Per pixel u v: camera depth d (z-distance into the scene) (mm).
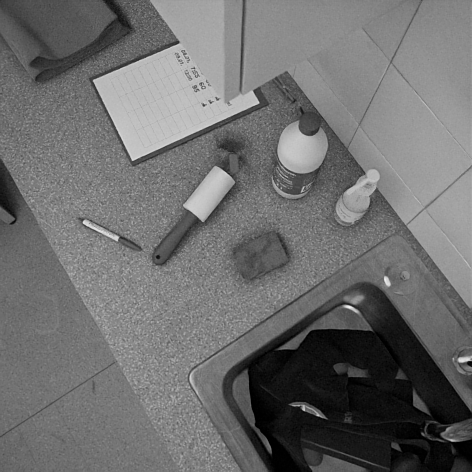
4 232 1942
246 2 378
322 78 1014
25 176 1047
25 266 1907
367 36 809
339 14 474
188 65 1124
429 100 761
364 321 1150
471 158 752
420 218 972
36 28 1093
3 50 1129
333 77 971
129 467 1723
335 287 995
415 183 920
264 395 1098
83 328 1849
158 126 1081
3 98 1096
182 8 449
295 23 442
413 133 842
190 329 969
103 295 983
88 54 1125
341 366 1064
